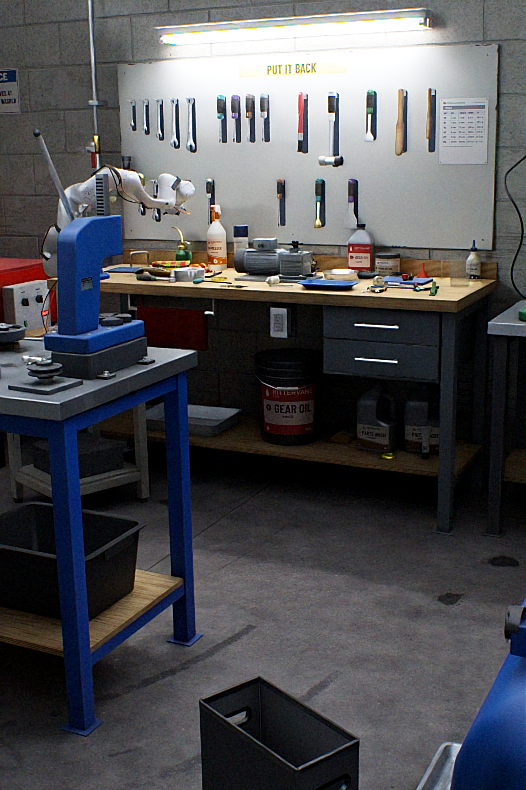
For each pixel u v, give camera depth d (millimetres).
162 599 2901
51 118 4932
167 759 2481
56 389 2455
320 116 4312
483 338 4155
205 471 4671
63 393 2449
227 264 4666
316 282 4027
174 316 4179
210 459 4847
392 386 4470
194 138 4593
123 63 4698
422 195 4196
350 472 4622
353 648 3016
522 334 3600
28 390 2462
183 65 4537
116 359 2672
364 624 3166
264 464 4758
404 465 4003
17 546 3006
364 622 3179
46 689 2812
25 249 5174
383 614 3230
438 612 3236
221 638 3092
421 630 3119
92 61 4668
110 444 4234
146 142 4706
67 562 2496
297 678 2852
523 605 1868
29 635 2659
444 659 2941
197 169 4621
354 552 3723
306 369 4200
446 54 4026
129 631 2763
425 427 4054
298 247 4515
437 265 4238
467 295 3751
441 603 3299
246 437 4420
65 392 2459
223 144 4537
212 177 4597
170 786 2375
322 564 3623
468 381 4310
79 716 2595
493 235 4119
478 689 2774
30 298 4716
